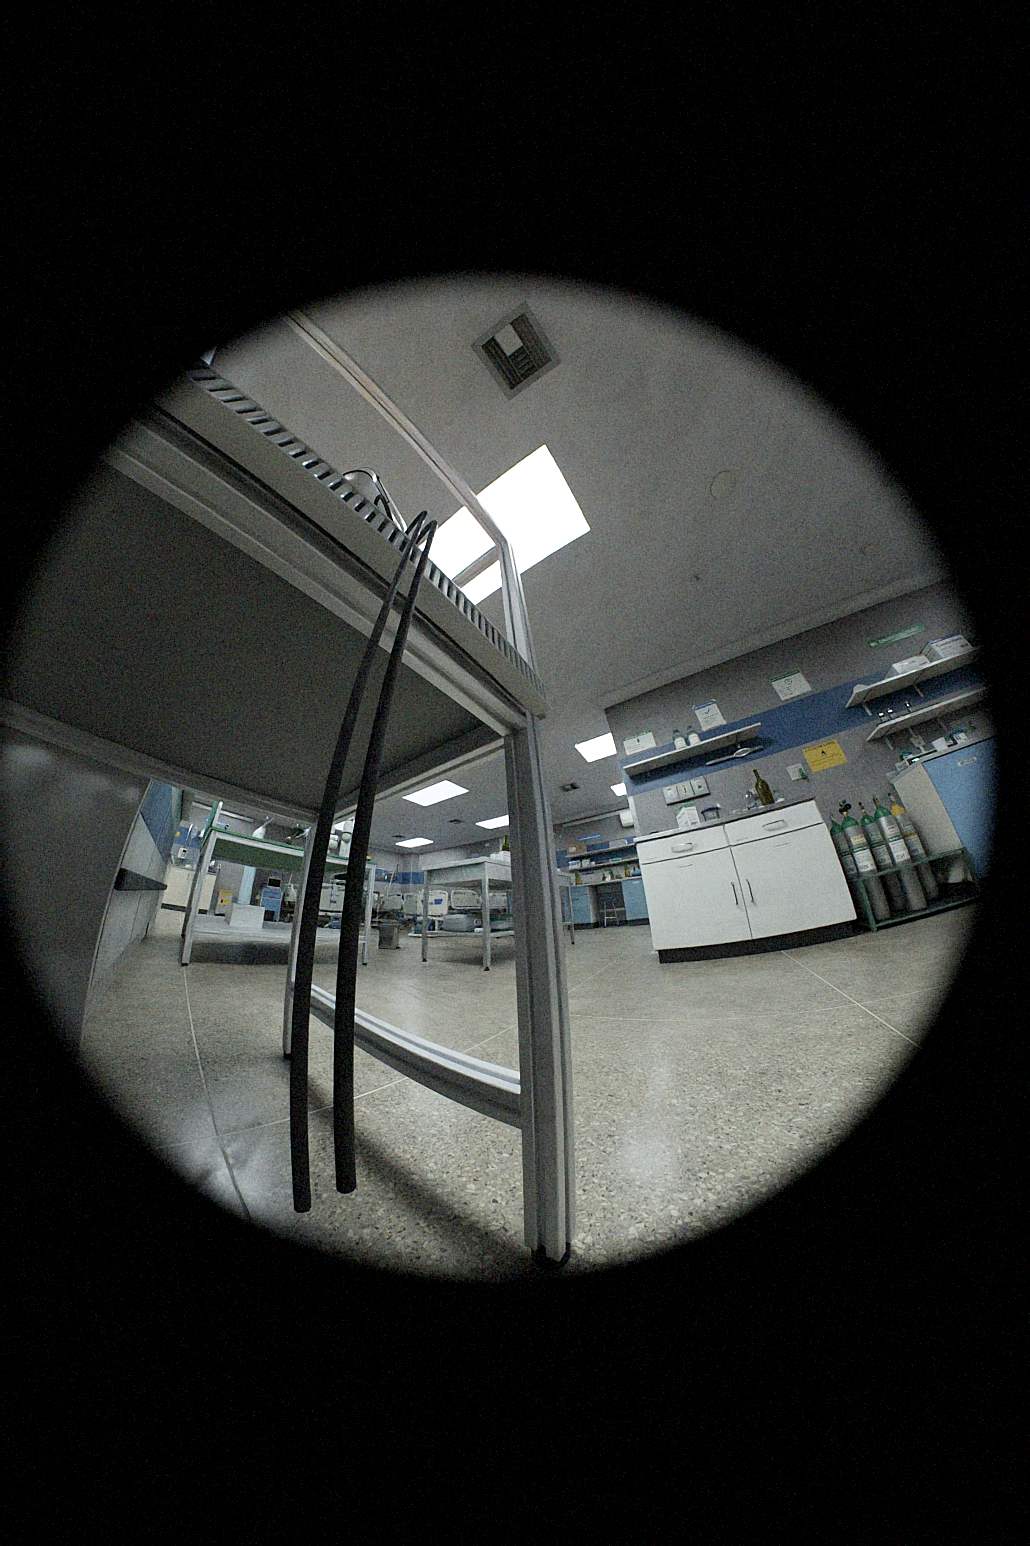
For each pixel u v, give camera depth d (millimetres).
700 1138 266
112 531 144
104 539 147
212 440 108
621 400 904
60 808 376
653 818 2404
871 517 1026
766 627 2089
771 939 1261
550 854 360
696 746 2187
